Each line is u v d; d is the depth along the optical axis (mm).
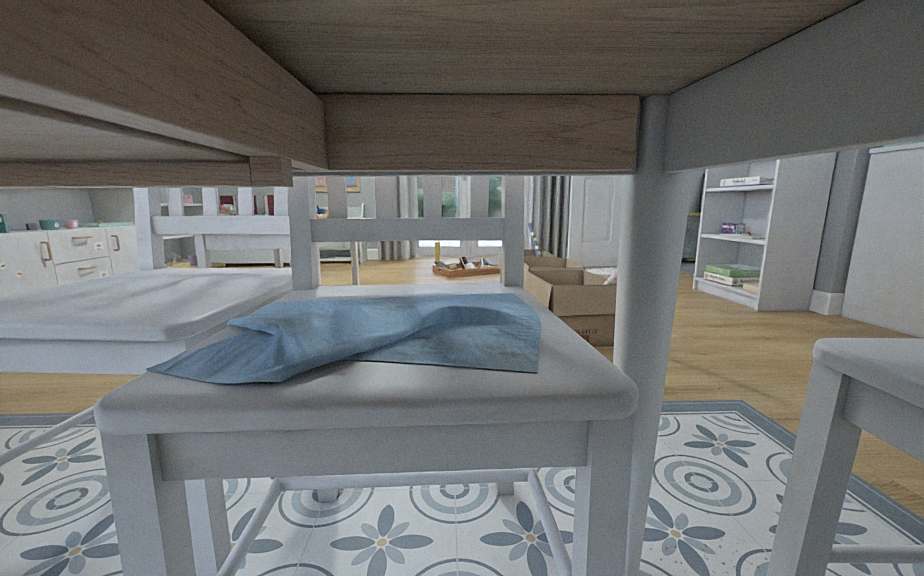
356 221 695
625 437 323
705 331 1897
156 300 616
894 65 234
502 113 465
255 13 266
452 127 467
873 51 246
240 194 907
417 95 459
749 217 2666
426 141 469
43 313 544
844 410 407
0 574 660
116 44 167
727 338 1797
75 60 148
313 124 419
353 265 2903
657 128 477
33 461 953
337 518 775
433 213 712
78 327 493
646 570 661
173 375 343
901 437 355
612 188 3671
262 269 909
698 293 2696
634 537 602
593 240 3763
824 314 2169
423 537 729
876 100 244
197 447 316
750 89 345
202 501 541
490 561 680
